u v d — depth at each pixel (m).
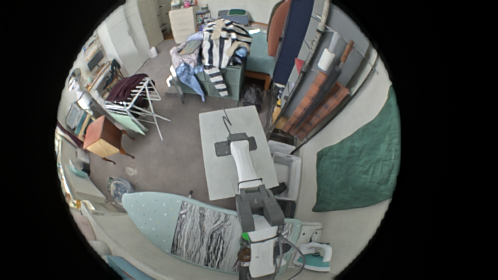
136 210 0.493
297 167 1.248
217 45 0.953
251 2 1.677
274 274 0.192
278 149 1.313
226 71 1.200
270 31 0.764
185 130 1.647
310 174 1.016
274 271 0.197
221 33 0.850
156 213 0.498
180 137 1.608
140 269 0.131
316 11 0.296
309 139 1.117
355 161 0.432
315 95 0.615
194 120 1.707
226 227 0.483
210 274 0.369
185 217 0.497
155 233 0.453
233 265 0.397
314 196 0.840
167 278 0.136
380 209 0.156
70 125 1.009
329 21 0.230
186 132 1.636
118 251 0.141
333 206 0.486
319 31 0.300
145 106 1.644
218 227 0.482
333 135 0.779
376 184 0.228
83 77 1.073
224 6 1.908
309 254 0.357
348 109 0.606
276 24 0.671
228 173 0.578
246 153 0.421
